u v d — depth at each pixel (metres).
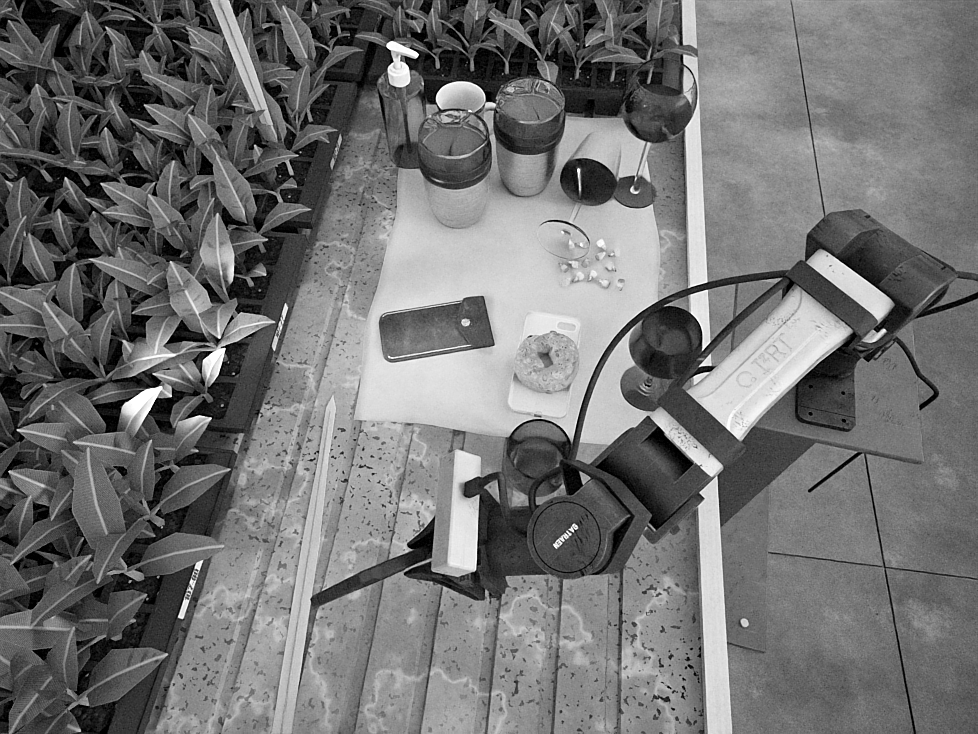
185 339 0.885
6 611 0.627
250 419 0.832
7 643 0.618
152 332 0.793
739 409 0.502
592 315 0.967
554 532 0.468
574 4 1.123
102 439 0.713
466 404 0.897
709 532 0.785
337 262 1.017
